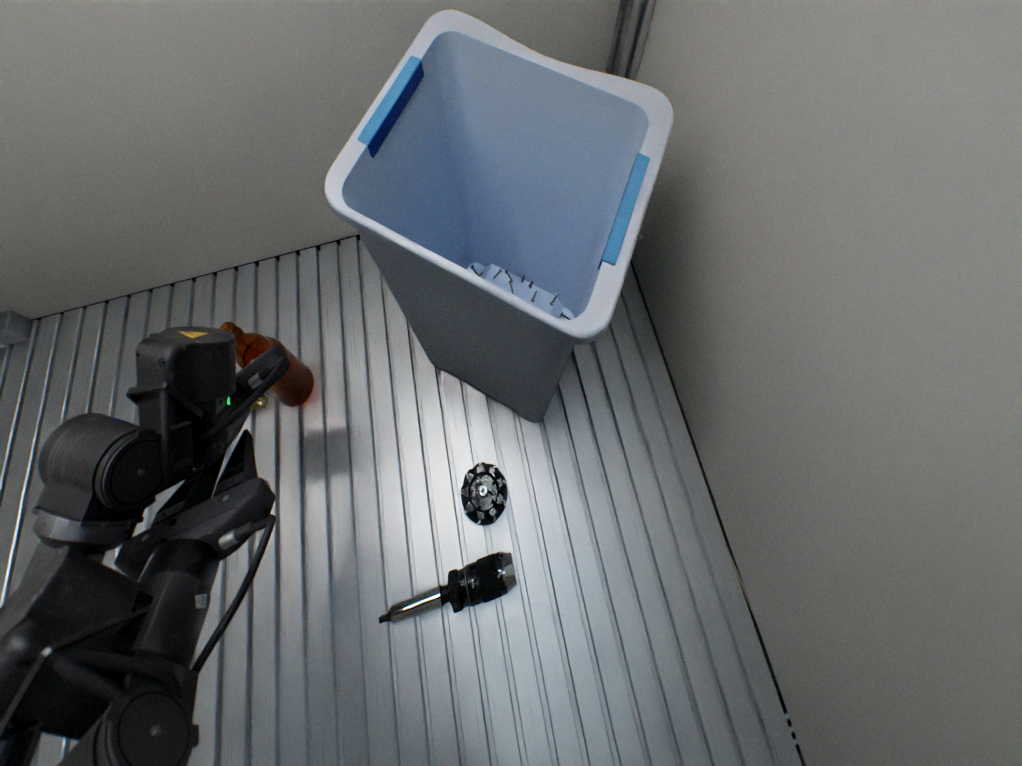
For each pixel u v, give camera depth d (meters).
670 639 0.543
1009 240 0.230
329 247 0.757
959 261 0.255
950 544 0.290
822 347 0.367
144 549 0.325
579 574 0.570
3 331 0.667
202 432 0.360
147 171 0.558
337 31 0.486
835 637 0.413
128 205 0.590
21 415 0.654
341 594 0.565
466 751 0.505
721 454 0.561
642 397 0.655
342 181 0.371
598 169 0.474
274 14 0.455
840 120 0.314
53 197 0.551
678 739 0.508
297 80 0.518
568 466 0.620
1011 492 0.250
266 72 0.500
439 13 0.448
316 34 0.482
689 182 0.523
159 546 0.310
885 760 0.378
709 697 0.522
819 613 0.429
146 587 0.279
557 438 0.634
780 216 0.388
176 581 0.288
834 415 0.367
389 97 0.403
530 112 0.465
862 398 0.337
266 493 0.362
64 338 0.699
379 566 0.576
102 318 0.713
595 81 0.411
